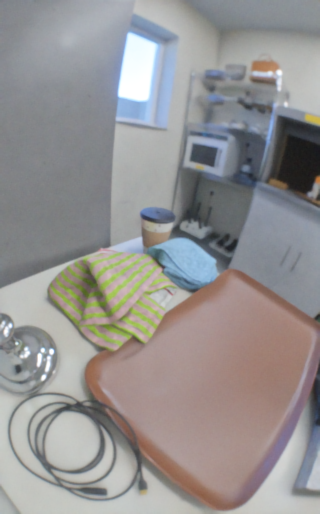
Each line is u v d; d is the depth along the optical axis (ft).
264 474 0.290
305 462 0.285
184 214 7.598
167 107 4.415
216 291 1.254
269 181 3.951
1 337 0.484
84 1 0.355
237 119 4.963
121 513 0.199
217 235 7.274
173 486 0.321
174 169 5.884
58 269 1.257
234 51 3.627
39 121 0.791
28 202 1.010
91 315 0.851
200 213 7.524
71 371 0.693
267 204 3.835
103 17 0.523
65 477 0.290
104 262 0.959
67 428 0.472
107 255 1.070
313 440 0.364
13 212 0.961
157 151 5.010
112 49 0.749
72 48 0.602
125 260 1.133
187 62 3.711
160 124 4.829
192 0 1.909
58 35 0.483
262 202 3.911
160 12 2.112
